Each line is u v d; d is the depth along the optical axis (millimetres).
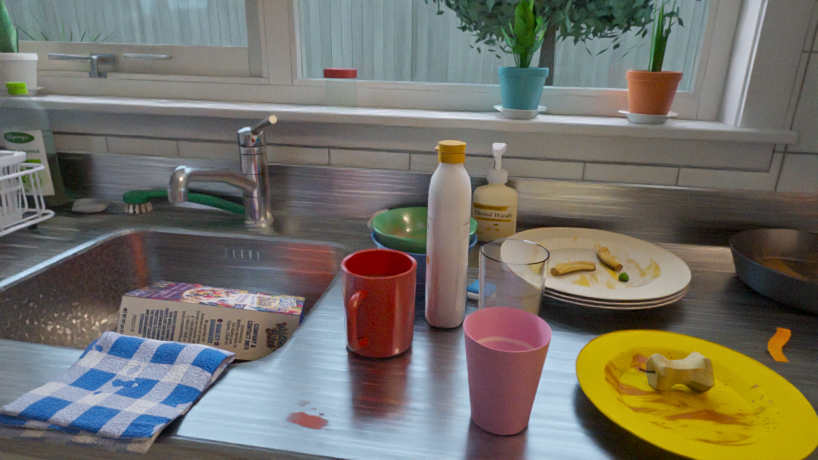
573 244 824
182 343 547
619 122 862
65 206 1022
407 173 935
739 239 807
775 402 469
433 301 598
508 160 908
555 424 459
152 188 1031
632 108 856
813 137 819
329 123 916
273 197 994
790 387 485
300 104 1015
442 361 547
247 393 491
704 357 493
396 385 507
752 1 807
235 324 612
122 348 533
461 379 518
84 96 1065
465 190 560
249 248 905
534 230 851
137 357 526
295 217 988
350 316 495
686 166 872
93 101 985
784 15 771
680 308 671
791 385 487
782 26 776
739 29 846
